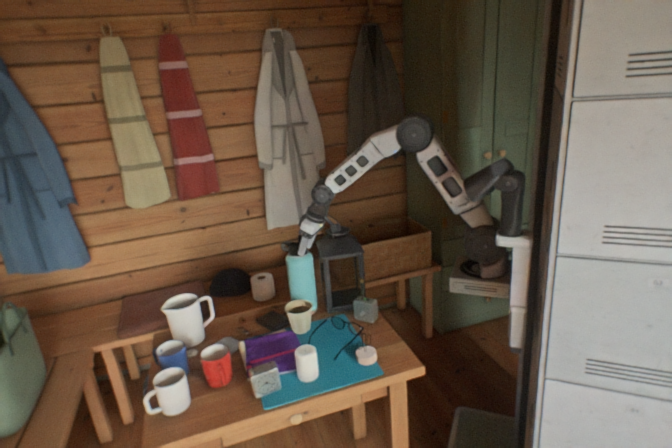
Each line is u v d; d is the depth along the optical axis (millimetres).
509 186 934
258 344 1421
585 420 1003
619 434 986
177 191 2158
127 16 1921
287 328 1519
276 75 2100
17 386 1469
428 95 2194
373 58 2237
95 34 1903
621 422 974
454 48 2015
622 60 750
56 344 1931
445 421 1947
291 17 2127
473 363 2289
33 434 1451
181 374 1219
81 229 2134
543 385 1015
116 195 2137
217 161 2245
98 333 1986
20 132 1870
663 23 715
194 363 1381
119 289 2276
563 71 802
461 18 1988
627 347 913
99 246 2187
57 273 2160
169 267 2323
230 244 2391
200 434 1114
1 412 1409
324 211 1419
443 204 2253
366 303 1491
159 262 2299
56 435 1438
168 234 2275
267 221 2337
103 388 2333
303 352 1253
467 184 979
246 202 2348
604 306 901
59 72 1919
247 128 2235
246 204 2352
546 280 933
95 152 2053
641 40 732
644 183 800
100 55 1891
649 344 895
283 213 2299
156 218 2227
